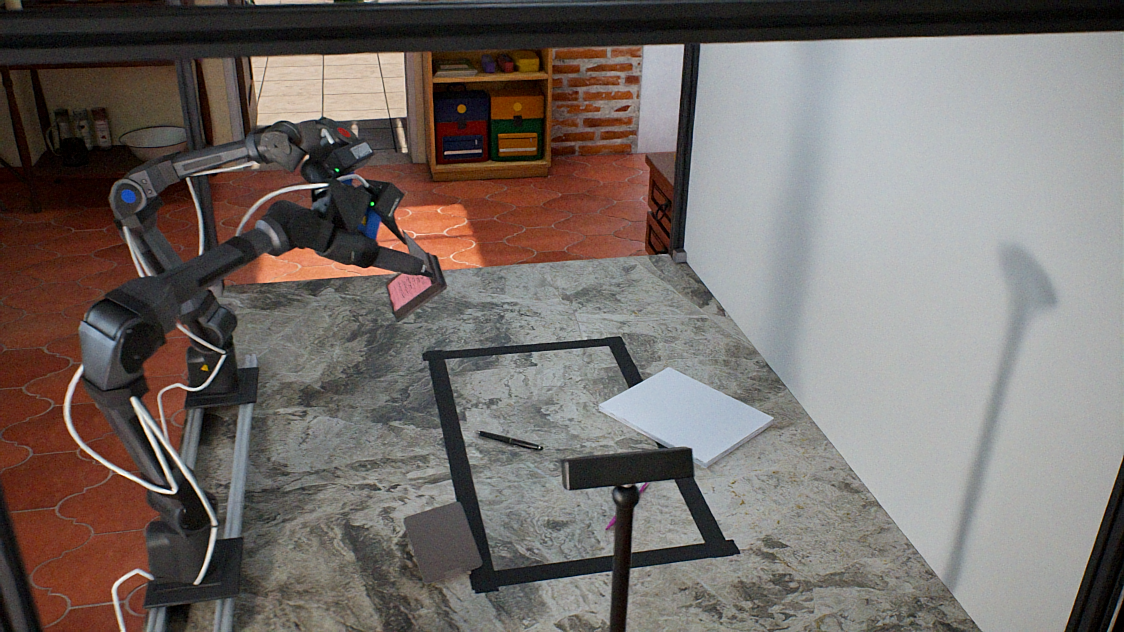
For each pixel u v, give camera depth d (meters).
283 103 6.487
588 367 2.049
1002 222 1.296
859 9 0.757
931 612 1.446
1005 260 1.296
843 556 1.550
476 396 1.943
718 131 2.240
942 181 1.418
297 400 1.918
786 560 1.539
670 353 2.107
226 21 0.667
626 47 5.413
